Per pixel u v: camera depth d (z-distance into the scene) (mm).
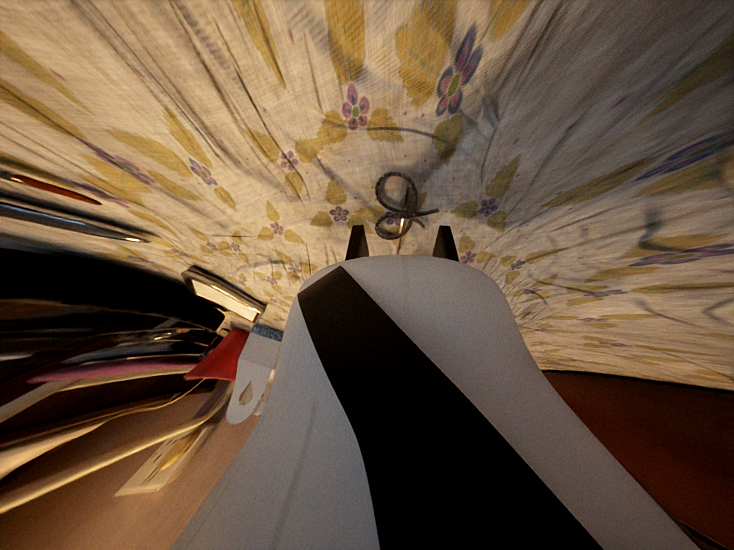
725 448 199
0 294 135
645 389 214
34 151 88
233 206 90
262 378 205
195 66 55
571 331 158
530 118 51
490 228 82
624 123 54
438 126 52
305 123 56
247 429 599
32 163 92
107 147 79
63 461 742
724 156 64
